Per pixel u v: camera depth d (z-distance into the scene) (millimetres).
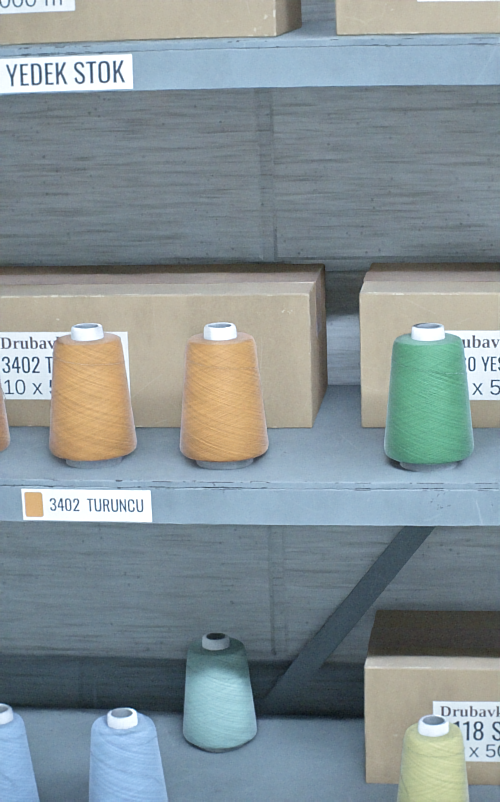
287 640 1784
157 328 1544
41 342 1558
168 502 1414
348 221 1681
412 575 1754
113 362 1433
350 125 1661
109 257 1715
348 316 1702
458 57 1313
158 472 1433
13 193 1711
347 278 1694
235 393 1417
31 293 1558
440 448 1398
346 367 1714
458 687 1591
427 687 1594
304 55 1325
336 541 1754
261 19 1360
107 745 1503
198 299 1535
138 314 1543
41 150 1698
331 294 1699
